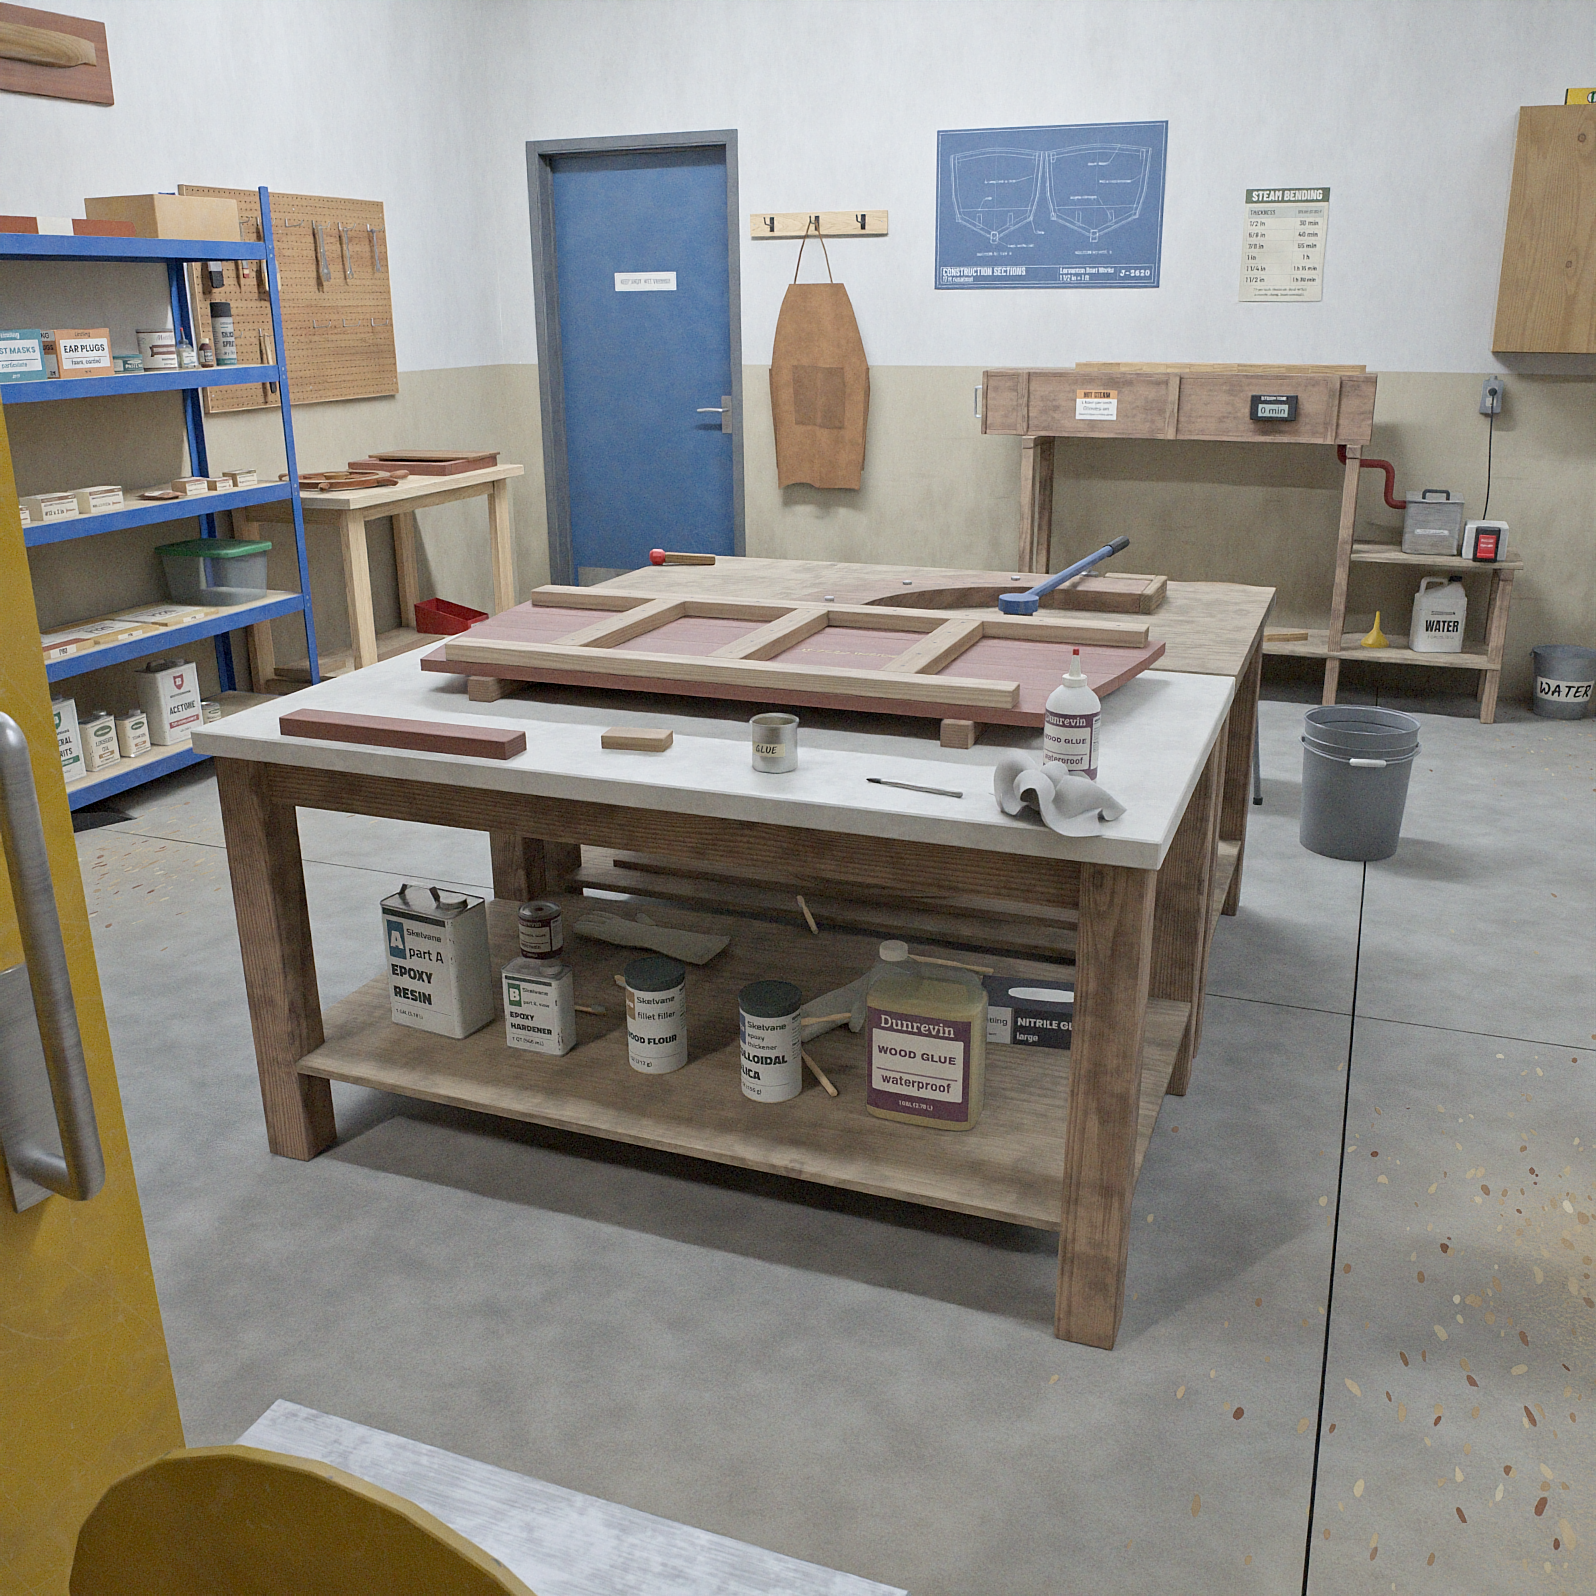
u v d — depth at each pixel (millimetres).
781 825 2109
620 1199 2527
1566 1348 2130
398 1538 586
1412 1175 2567
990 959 2962
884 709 2300
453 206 6314
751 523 6602
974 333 5998
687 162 6320
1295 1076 2904
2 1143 920
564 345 6786
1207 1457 1942
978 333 5993
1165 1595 1731
